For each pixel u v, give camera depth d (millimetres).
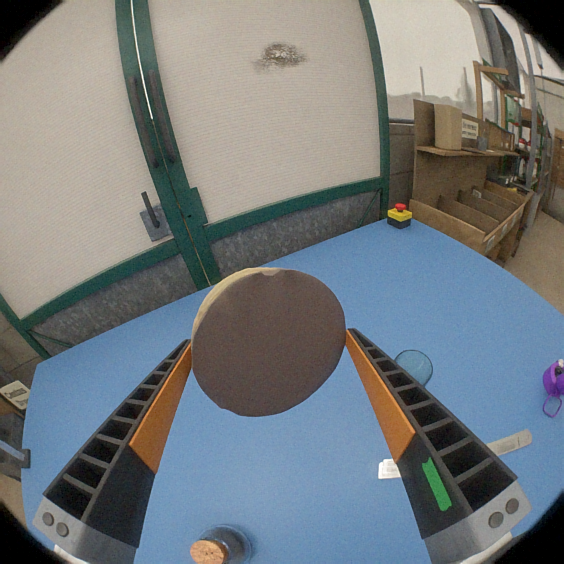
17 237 378
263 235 788
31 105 216
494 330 357
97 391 401
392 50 637
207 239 691
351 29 445
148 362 464
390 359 85
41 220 412
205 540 138
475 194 956
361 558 128
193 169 575
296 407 350
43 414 325
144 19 233
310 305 106
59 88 246
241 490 245
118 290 648
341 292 551
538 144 1252
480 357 326
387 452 257
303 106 589
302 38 440
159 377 85
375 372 80
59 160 366
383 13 483
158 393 73
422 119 655
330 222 880
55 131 314
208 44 374
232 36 379
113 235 561
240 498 234
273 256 852
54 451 250
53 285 518
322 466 263
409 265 586
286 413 344
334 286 572
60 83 238
